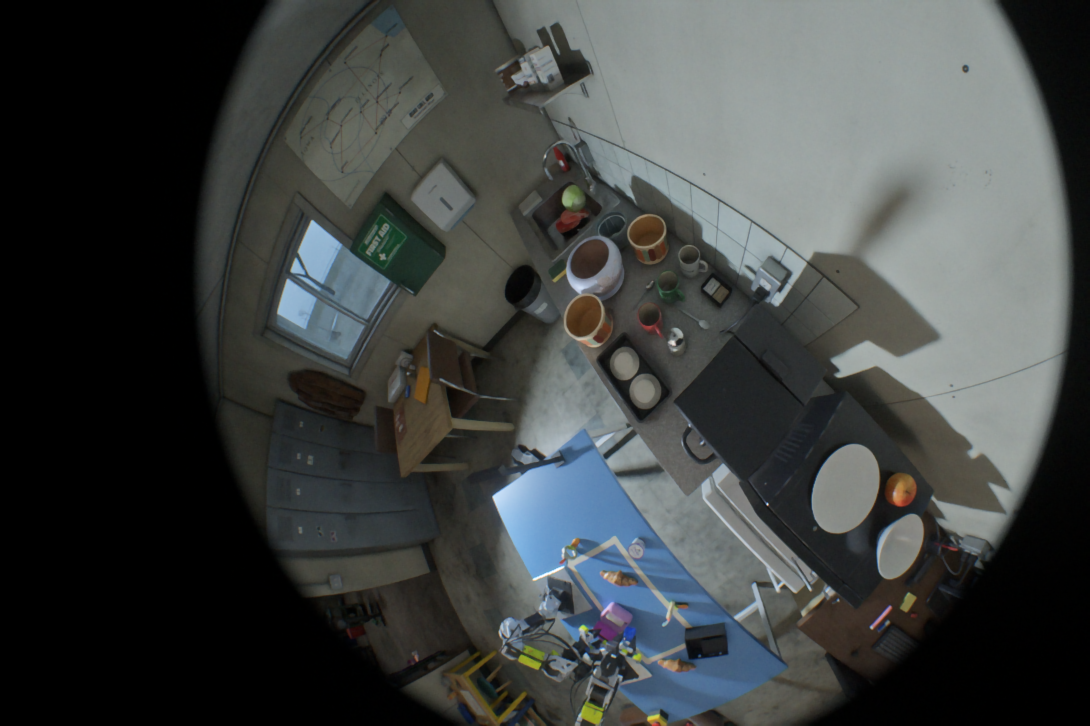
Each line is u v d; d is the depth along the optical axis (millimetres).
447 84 791
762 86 280
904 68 92
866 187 229
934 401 200
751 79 286
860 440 305
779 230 464
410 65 588
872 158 196
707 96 386
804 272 458
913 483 158
